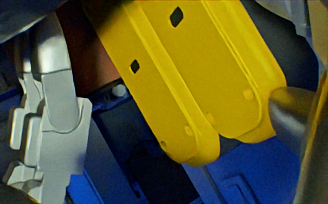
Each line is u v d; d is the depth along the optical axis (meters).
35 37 0.235
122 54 0.306
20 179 0.291
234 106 0.232
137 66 0.299
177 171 2.891
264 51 0.213
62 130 0.241
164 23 0.251
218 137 0.278
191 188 2.888
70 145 0.239
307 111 0.175
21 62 0.287
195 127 0.275
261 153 0.820
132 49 0.293
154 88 0.291
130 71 0.307
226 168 0.952
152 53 0.279
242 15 0.215
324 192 0.065
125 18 0.283
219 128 0.251
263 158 0.822
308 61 0.220
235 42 0.217
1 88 2.690
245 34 0.214
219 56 0.225
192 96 0.273
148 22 0.277
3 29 0.161
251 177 0.885
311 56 0.221
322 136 0.072
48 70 0.235
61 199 0.239
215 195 1.021
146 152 2.867
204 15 0.221
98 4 0.304
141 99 0.312
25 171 0.288
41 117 0.237
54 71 0.236
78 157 0.241
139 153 2.854
